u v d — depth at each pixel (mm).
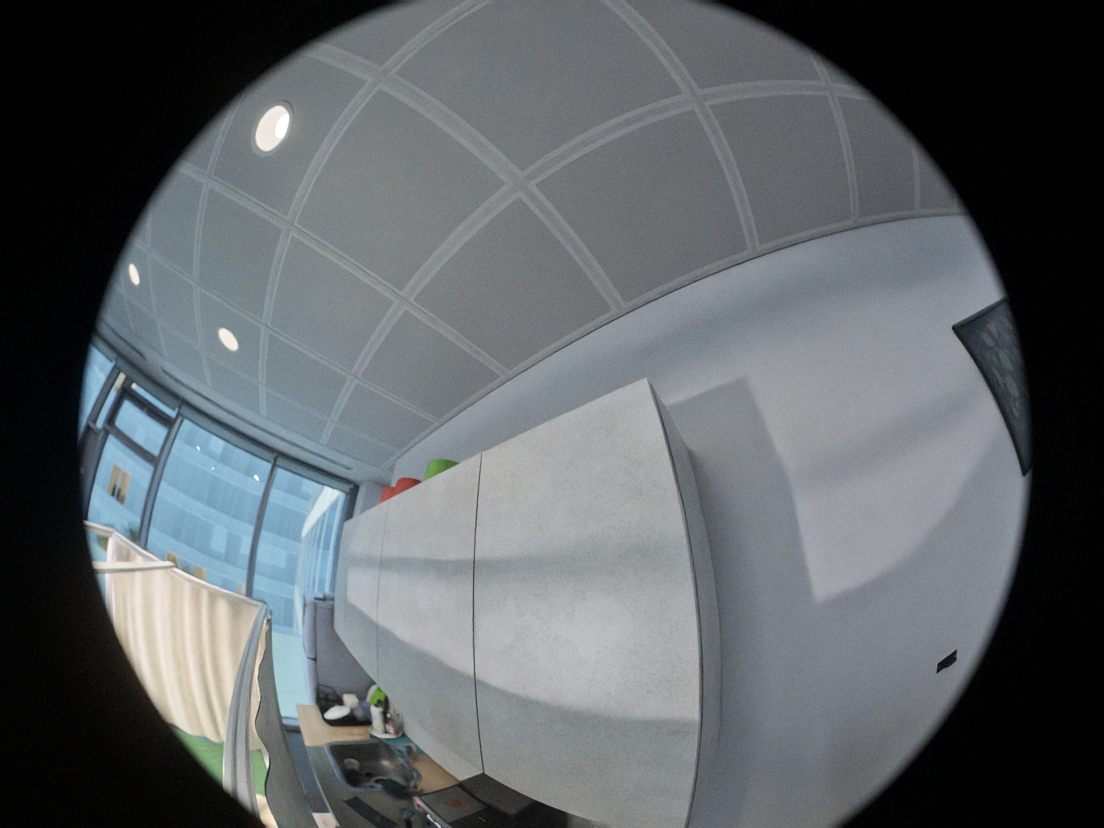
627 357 862
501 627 388
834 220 371
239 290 475
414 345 1018
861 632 199
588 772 186
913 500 203
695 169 423
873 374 330
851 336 384
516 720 288
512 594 403
